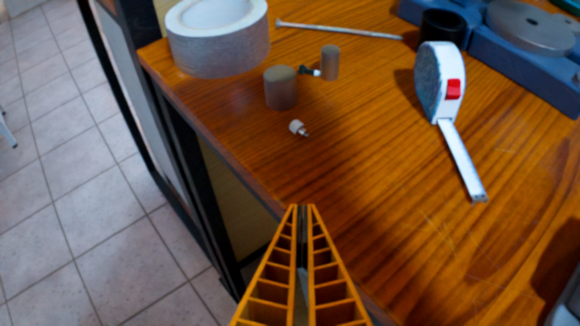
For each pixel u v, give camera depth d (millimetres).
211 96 353
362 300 231
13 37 2313
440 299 212
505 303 204
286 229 153
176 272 1084
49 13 2506
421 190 268
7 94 1801
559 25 347
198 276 1073
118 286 1054
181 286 1055
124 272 1086
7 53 2149
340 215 258
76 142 1488
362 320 97
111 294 1036
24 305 1002
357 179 278
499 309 202
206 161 633
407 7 418
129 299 1026
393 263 231
